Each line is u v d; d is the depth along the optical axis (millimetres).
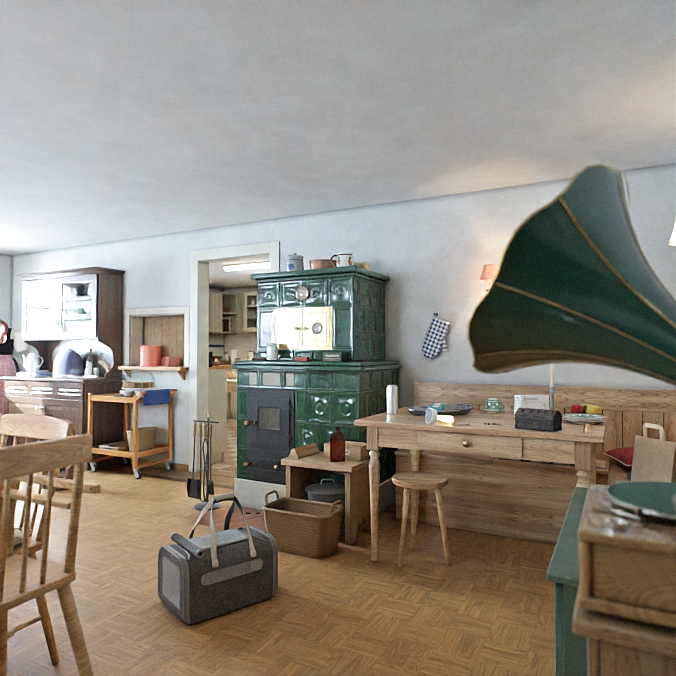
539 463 3197
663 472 2354
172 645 2056
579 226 878
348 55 2069
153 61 2112
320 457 3377
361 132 2797
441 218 3947
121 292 5469
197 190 3806
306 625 2206
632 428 3295
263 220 4678
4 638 1463
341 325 3679
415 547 3084
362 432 3519
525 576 2687
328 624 2215
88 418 4996
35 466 1219
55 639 2099
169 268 5203
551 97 2411
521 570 2760
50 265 6055
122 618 2264
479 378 3793
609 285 884
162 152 3078
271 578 2446
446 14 1817
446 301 3916
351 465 3140
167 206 4226
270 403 3772
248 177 3521
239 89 2338
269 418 4060
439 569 2773
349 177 3521
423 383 3916
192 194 3903
